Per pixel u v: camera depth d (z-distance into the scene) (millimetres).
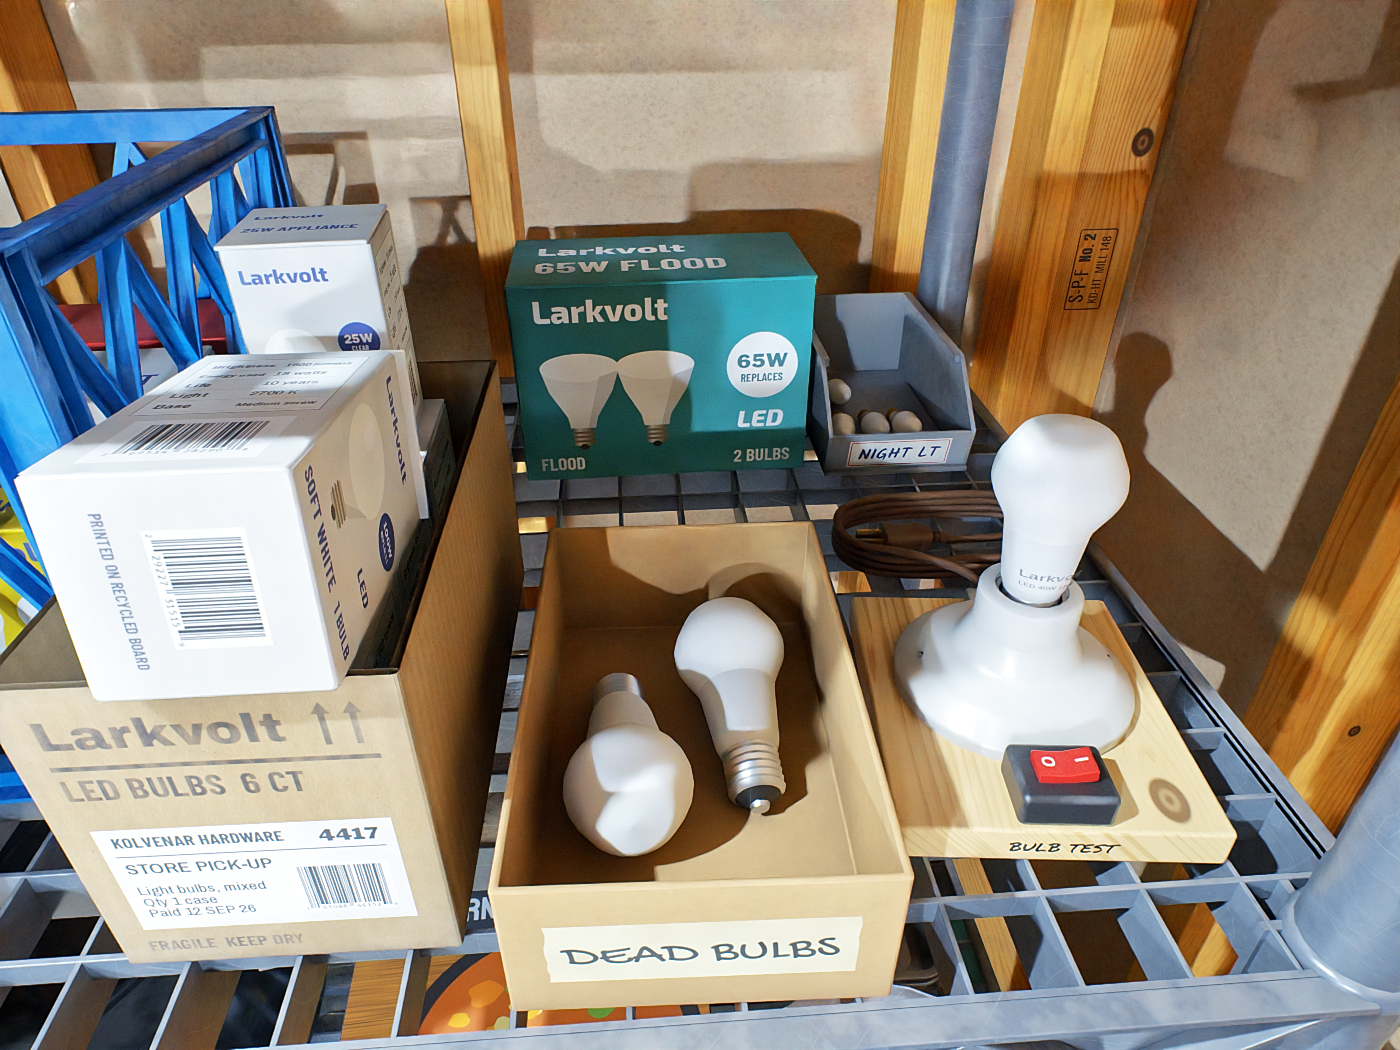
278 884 325
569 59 861
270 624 256
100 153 876
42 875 383
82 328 548
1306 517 734
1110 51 855
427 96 870
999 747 404
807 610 490
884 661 463
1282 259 747
